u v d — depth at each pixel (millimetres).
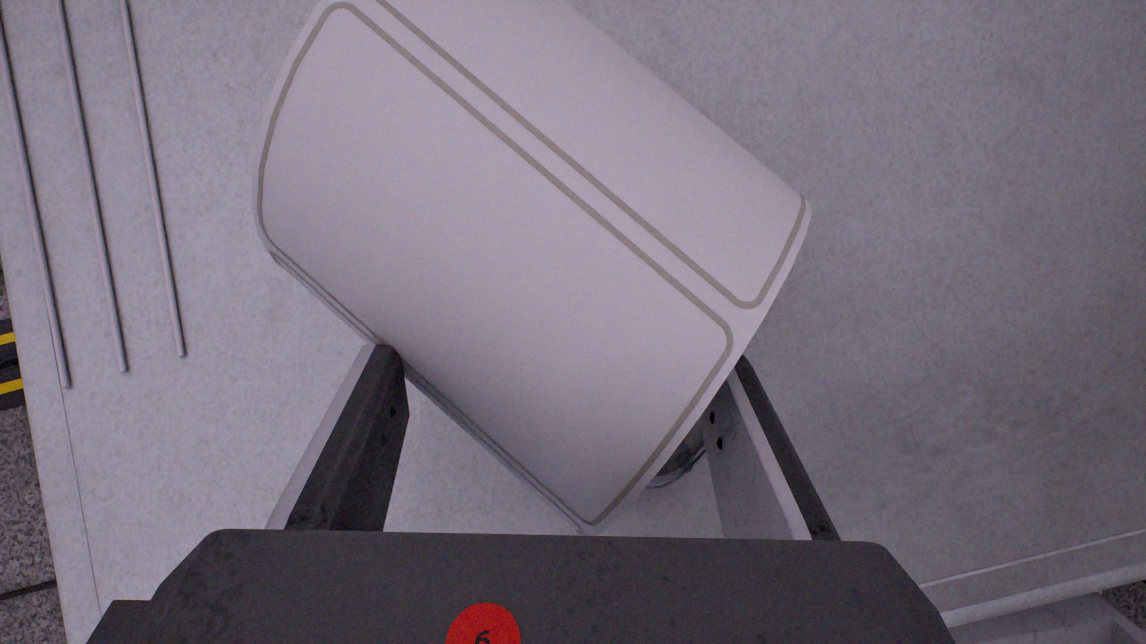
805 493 100
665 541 76
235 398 267
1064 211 256
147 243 270
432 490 263
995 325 256
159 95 271
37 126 273
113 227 270
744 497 115
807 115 261
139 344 269
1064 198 257
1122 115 256
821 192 260
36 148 273
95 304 270
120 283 270
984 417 256
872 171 260
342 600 69
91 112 272
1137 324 254
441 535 76
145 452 268
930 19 260
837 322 259
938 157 259
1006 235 257
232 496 266
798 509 96
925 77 260
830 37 261
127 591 267
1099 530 253
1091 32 258
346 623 67
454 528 262
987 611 255
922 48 260
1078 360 255
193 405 267
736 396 123
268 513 265
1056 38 258
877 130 260
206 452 267
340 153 117
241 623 66
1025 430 255
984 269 257
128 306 269
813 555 76
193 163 270
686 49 263
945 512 255
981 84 259
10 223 272
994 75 259
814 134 261
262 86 270
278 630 66
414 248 117
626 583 72
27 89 273
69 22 273
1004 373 256
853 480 257
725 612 69
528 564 73
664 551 75
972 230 258
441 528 262
